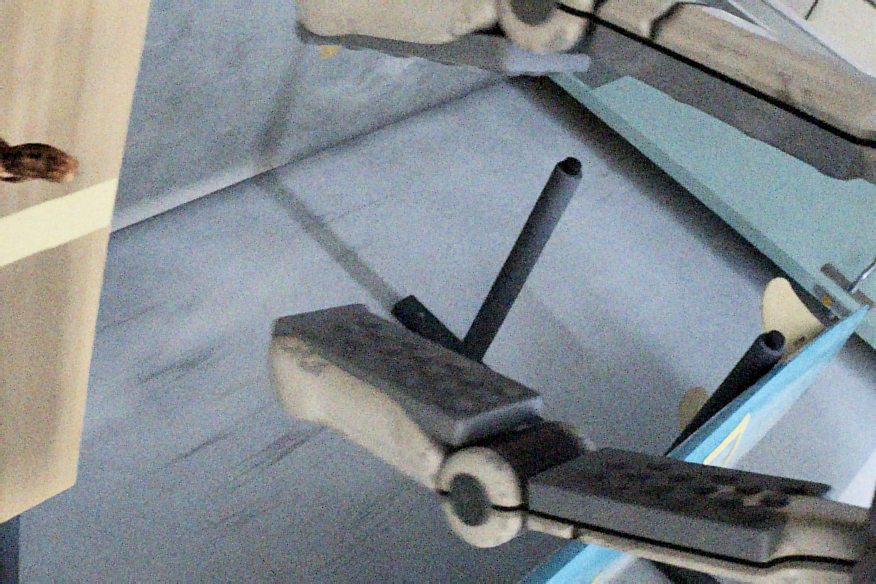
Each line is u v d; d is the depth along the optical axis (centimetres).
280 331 14.5
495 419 12.7
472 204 242.3
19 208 35.0
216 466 172.5
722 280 250.0
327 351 13.9
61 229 37.4
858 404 232.1
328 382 13.7
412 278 219.3
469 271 226.0
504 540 11.9
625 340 224.9
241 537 164.2
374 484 179.7
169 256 203.1
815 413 225.7
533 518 11.5
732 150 263.6
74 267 39.5
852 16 454.8
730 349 232.8
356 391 13.4
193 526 162.8
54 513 156.2
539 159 262.6
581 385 211.5
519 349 213.7
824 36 370.2
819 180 267.5
